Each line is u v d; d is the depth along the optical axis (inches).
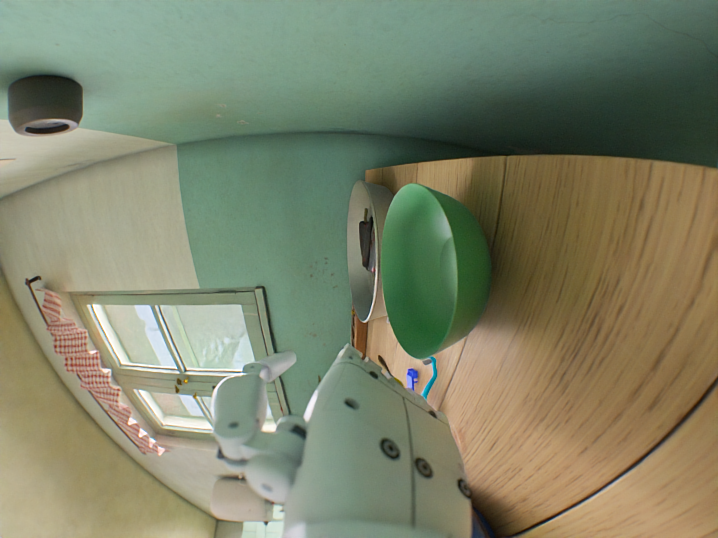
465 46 4.58
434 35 4.37
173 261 21.05
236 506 34.48
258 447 2.36
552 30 2.74
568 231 3.27
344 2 3.39
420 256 8.60
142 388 30.22
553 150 13.81
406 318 8.15
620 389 2.05
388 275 9.02
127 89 5.34
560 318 3.49
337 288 25.08
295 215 21.42
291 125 15.72
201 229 20.39
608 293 2.50
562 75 4.32
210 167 18.36
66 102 3.37
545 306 3.89
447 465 2.53
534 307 4.19
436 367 8.71
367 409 2.94
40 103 2.62
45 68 2.19
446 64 5.86
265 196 20.29
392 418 3.05
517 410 4.34
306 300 25.10
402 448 2.49
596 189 2.58
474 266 4.26
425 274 8.49
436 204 6.79
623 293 2.22
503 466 4.34
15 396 14.11
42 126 3.45
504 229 5.06
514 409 4.44
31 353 19.34
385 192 12.76
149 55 3.97
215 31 3.88
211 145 17.60
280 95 9.42
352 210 18.96
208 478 42.21
